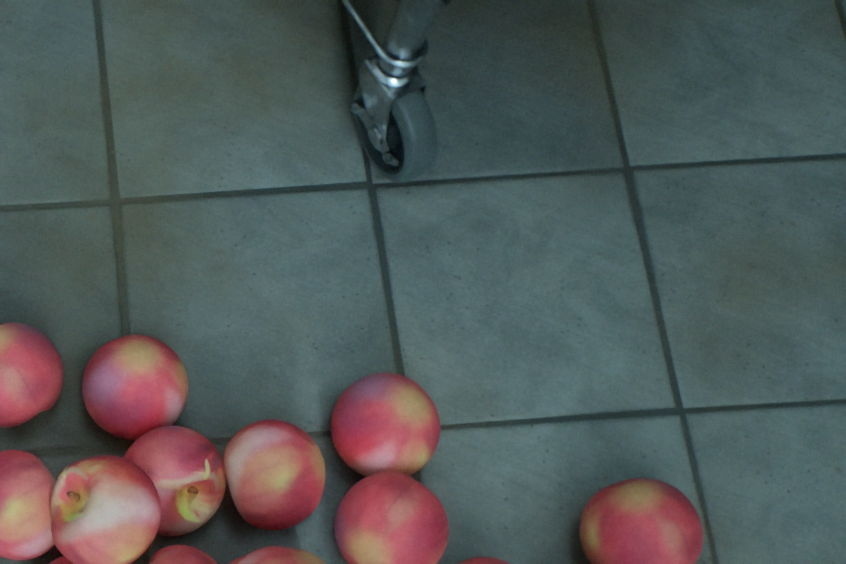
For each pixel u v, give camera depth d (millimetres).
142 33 1053
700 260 983
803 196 998
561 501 927
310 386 957
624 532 853
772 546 915
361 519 859
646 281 979
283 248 992
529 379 956
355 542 863
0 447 947
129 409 892
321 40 1048
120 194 1009
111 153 1021
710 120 1020
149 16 1058
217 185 1010
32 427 951
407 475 873
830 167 1005
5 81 1041
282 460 860
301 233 996
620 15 1051
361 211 1000
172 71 1042
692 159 1010
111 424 905
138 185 1011
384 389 885
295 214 1001
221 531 924
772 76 1032
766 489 927
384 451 879
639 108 1025
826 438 938
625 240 989
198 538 923
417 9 858
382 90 936
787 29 1045
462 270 984
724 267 981
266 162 1015
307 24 1053
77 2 1063
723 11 1051
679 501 855
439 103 1028
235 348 967
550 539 919
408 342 967
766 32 1044
